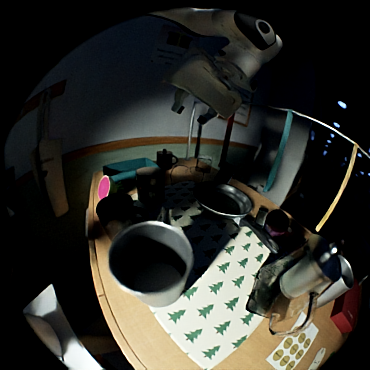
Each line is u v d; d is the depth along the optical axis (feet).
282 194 4.359
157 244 0.650
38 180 0.837
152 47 0.767
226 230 1.088
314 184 19.910
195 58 0.288
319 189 17.631
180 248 0.577
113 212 0.664
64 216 1.711
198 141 2.834
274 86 2.639
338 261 0.277
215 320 0.502
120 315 0.431
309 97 1.800
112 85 1.050
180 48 0.988
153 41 0.635
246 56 0.276
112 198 0.686
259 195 1.768
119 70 0.892
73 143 1.246
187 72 0.360
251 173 5.311
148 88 1.464
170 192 1.464
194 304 0.574
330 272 0.244
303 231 1.210
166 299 0.424
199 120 0.811
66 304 1.515
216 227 1.103
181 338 0.401
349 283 0.271
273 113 3.377
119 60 0.713
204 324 0.480
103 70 0.707
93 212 1.002
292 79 1.826
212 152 3.365
